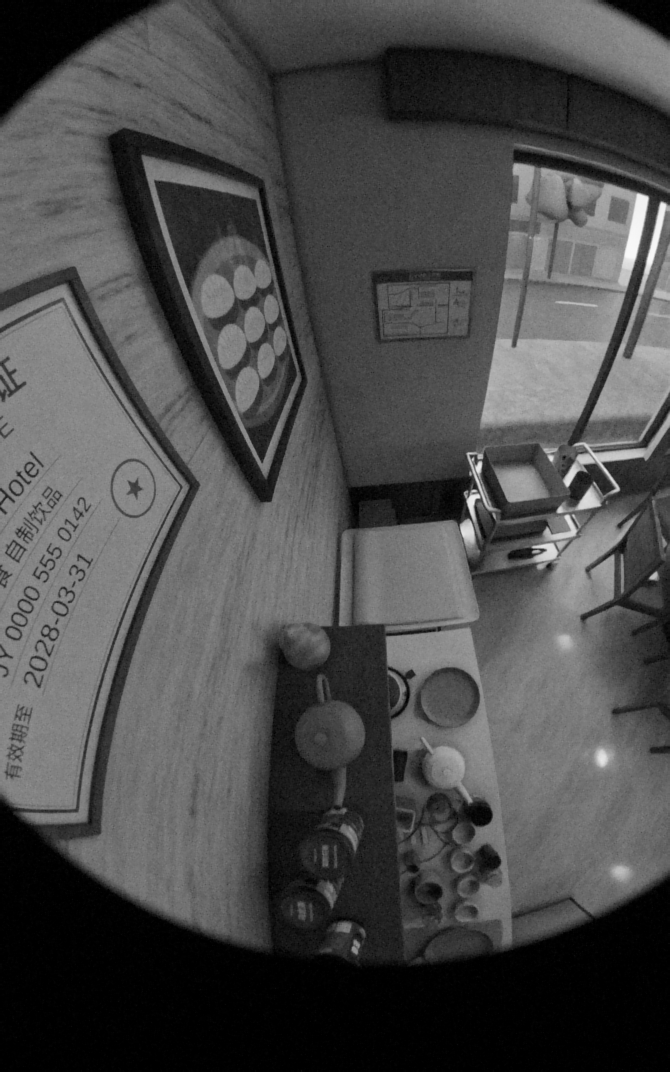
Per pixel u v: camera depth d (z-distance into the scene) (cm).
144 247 23.3
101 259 18.5
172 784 16.9
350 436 164.6
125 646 19.1
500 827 42.8
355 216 87.3
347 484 194.7
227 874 14.0
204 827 16.9
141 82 12.4
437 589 114.7
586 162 68.5
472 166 73.8
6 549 10.6
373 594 114.2
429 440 169.6
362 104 58.1
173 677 24.4
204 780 21.5
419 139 67.6
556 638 151.8
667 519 154.8
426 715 69.8
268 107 51.8
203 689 28.7
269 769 36.4
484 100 50.7
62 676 11.9
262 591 52.7
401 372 136.9
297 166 72.5
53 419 15.6
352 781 35.3
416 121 62.8
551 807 79.0
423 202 84.2
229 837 19.2
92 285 18.1
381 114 61.0
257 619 48.4
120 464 23.1
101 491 20.5
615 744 94.9
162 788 15.5
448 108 53.8
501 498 131.9
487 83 46.1
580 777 87.3
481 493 132.8
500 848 37.5
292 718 44.3
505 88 46.6
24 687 8.4
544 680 134.2
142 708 18.5
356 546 131.9
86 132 10.4
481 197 81.9
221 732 28.8
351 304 112.2
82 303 16.9
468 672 81.0
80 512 17.8
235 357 47.9
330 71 48.3
